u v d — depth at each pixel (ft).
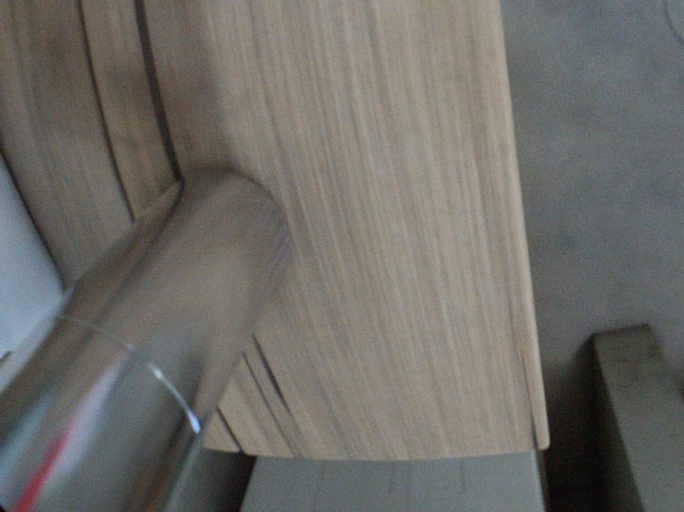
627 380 3.136
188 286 0.401
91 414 0.238
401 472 2.525
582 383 3.757
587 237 3.443
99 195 0.599
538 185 3.334
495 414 0.711
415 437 0.716
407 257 0.638
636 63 3.191
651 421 2.771
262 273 0.518
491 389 0.698
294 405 0.692
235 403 0.688
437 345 0.673
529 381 0.698
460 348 0.676
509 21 3.088
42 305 0.542
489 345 0.677
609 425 3.113
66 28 0.544
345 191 0.613
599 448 3.701
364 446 0.718
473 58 0.586
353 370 0.678
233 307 0.440
